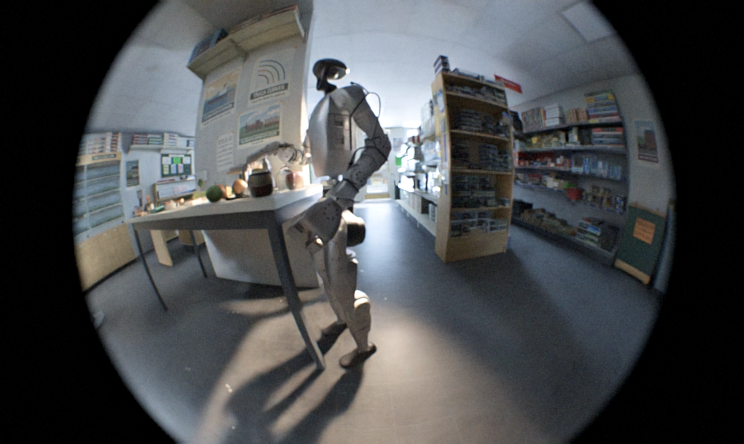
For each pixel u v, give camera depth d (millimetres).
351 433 270
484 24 757
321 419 319
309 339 521
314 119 492
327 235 366
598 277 595
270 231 425
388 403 413
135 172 958
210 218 415
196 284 1013
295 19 618
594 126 772
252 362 520
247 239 1157
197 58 485
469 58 1429
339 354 681
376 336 806
